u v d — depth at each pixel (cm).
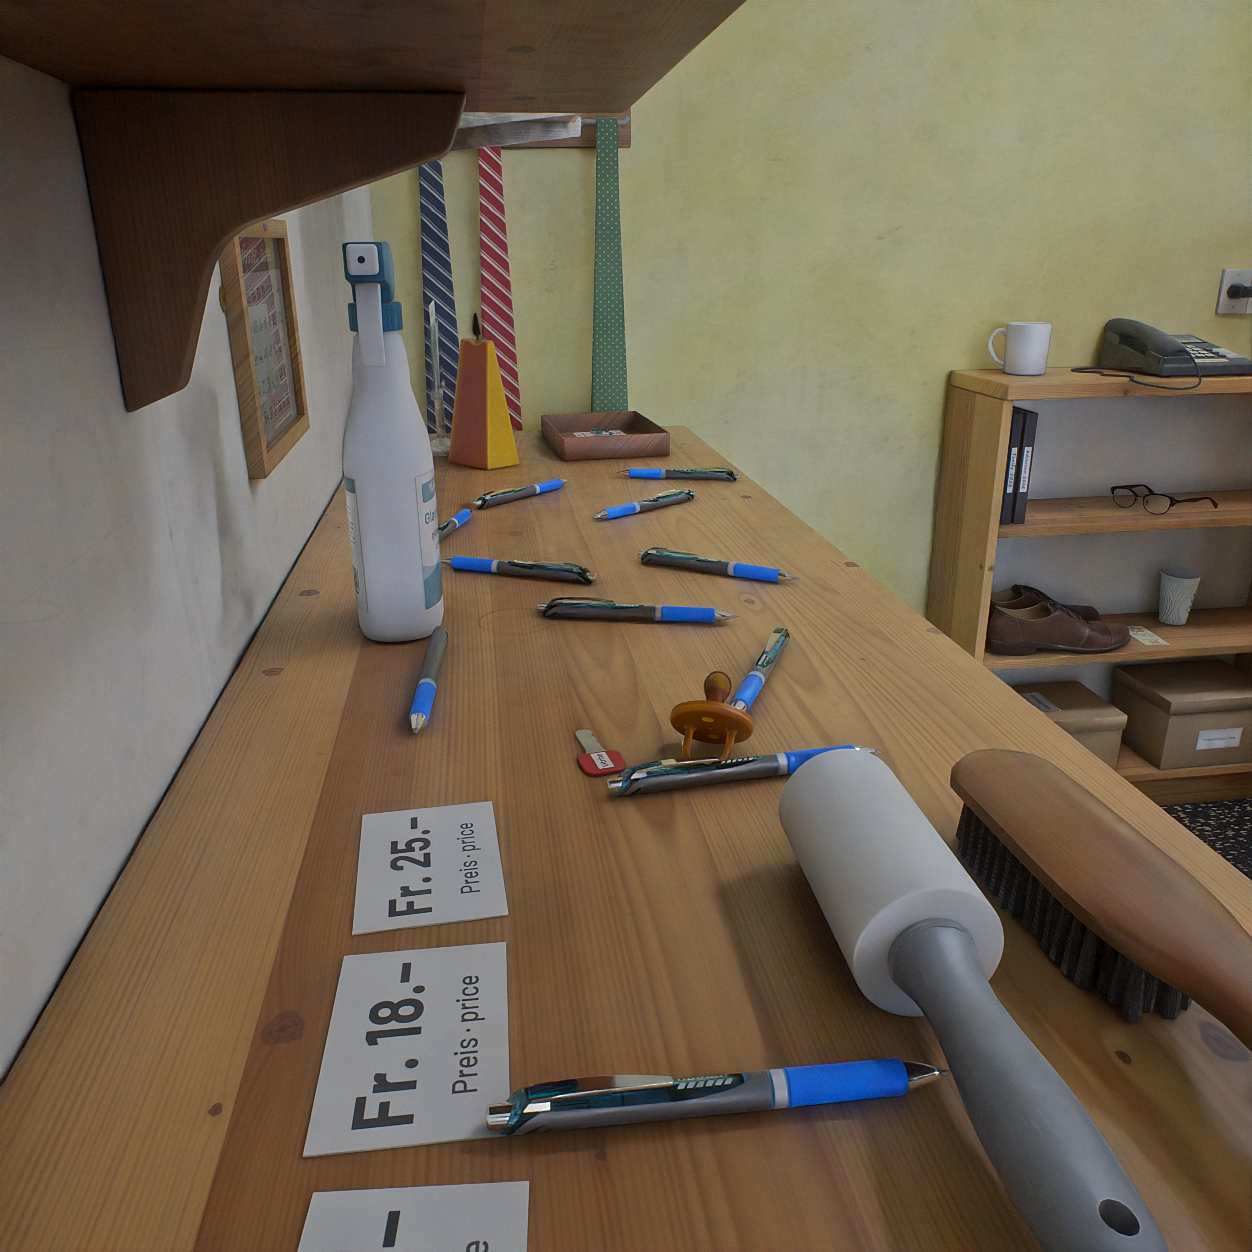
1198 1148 29.5
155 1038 34.1
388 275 62.2
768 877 42.5
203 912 40.7
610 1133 30.3
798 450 204.1
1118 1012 34.8
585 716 57.5
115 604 46.1
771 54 179.2
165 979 36.9
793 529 95.6
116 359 48.1
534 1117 29.7
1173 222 199.3
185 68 39.9
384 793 49.5
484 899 41.1
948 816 47.0
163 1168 29.3
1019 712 57.4
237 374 71.0
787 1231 27.2
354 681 62.5
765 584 79.9
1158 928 32.8
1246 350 210.4
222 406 67.4
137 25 32.4
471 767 51.9
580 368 192.7
